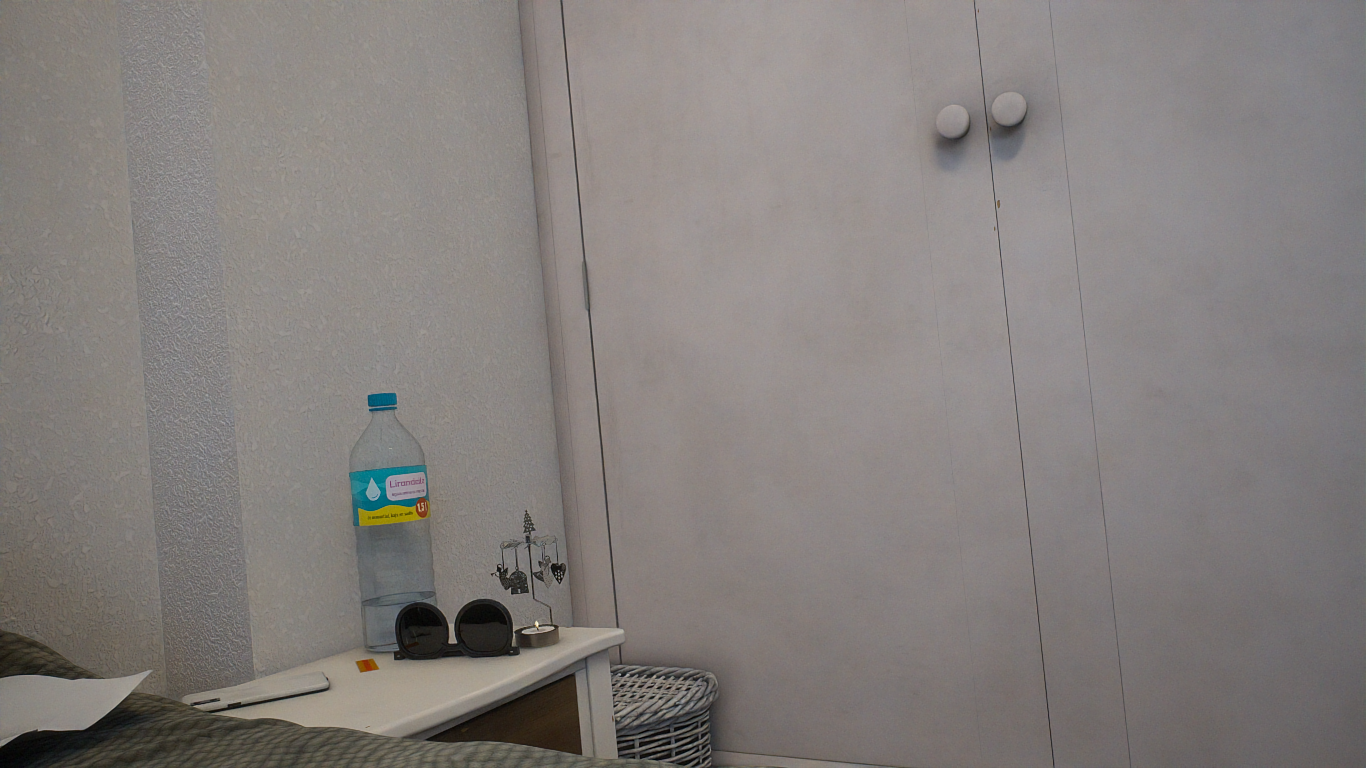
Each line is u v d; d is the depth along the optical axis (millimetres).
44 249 1110
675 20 1491
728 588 1464
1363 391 1082
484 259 1505
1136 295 1190
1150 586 1188
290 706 954
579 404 1589
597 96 1562
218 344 1125
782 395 1417
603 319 1564
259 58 1189
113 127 1192
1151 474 1186
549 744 1063
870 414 1354
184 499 1160
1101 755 1218
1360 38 1078
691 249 1485
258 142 1177
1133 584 1197
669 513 1511
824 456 1387
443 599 1364
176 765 497
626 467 1547
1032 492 1252
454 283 1443
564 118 1594
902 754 1340
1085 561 1223
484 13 1562
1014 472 1263
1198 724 1166
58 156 1133
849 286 1365
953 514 1301
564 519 1608
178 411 1163
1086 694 1225
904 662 1337
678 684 1432
